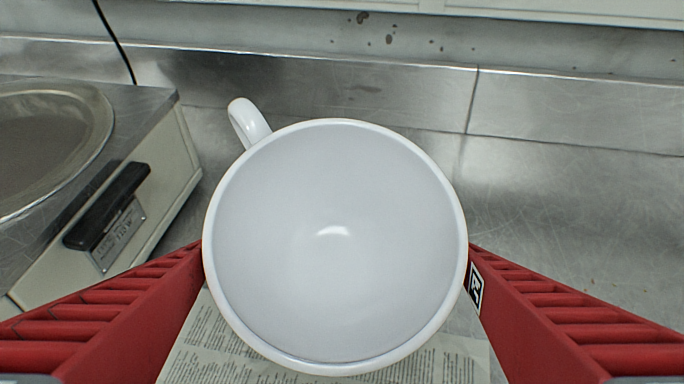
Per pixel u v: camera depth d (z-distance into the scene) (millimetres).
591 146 576
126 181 374
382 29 549
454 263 140
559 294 105
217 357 377
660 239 458
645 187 517
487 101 565
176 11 595
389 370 364
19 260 295
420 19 530
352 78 586
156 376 105
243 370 368
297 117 650
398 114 609
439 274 152
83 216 344
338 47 579
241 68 614
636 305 402
